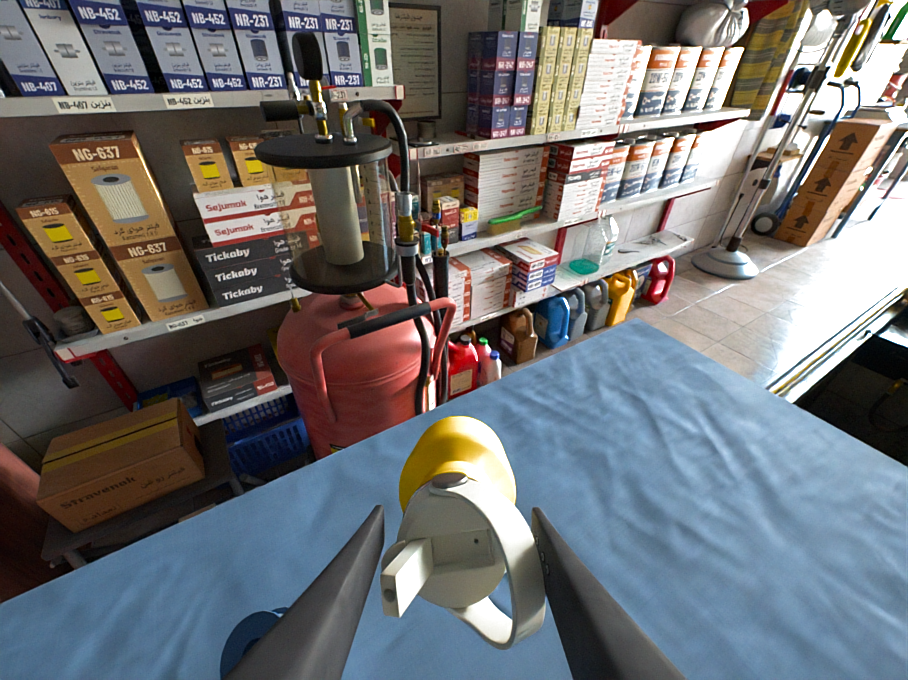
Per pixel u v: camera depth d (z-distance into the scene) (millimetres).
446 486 155
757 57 1993
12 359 1070
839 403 3003
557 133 1402
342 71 945
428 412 528
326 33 889
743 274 2648
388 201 1189
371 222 914
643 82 1627
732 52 1827
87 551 935
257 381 1279
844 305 2394
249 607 342
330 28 889
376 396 869
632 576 363
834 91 2915
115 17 705
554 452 476
